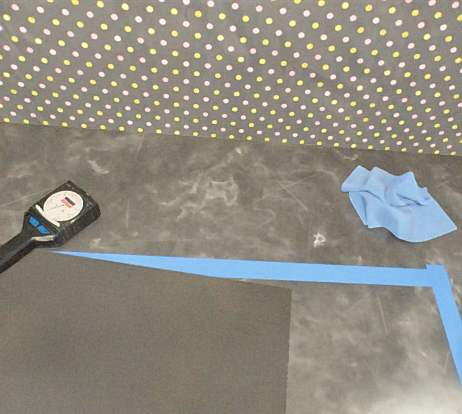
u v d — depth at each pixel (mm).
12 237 605
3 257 557
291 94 686
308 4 563
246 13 573
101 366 513
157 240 627
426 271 645
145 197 671
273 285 604
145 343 534
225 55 626
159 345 535
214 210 670
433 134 760
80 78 659
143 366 518
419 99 695
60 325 536
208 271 606
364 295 610
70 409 482
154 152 729
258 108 710
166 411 491
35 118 727
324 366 544
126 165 706
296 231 663
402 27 590
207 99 694
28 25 586
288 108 710
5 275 567
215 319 563
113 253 607
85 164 698
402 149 792
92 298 562
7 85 670
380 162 774
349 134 760
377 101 698
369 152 786
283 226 666
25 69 645
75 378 502
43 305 549
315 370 540
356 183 731
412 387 540
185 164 721
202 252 623
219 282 595
